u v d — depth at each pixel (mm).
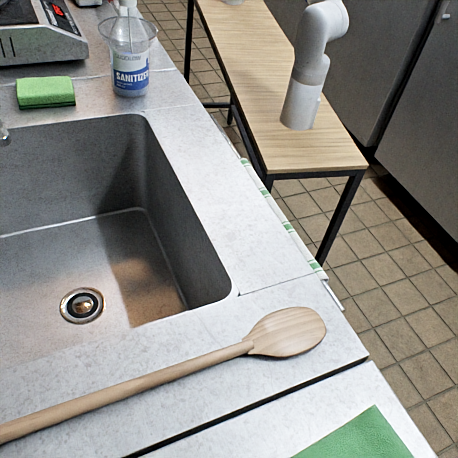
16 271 982
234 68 1461
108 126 952
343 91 2359
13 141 885
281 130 1255
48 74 1006
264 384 581
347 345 637
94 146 973
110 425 521
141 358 582
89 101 957
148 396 550
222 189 825
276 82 1436
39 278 978
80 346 582
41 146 919
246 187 838
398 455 522
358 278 1897
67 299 951
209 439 526
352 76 2270
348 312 1771
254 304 663
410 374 1623
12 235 1047
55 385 544
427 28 1886
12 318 906
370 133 2243
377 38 2061
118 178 1066
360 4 2111
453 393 1595
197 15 3486
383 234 2100
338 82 2380
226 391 568
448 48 1741
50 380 547
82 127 927
